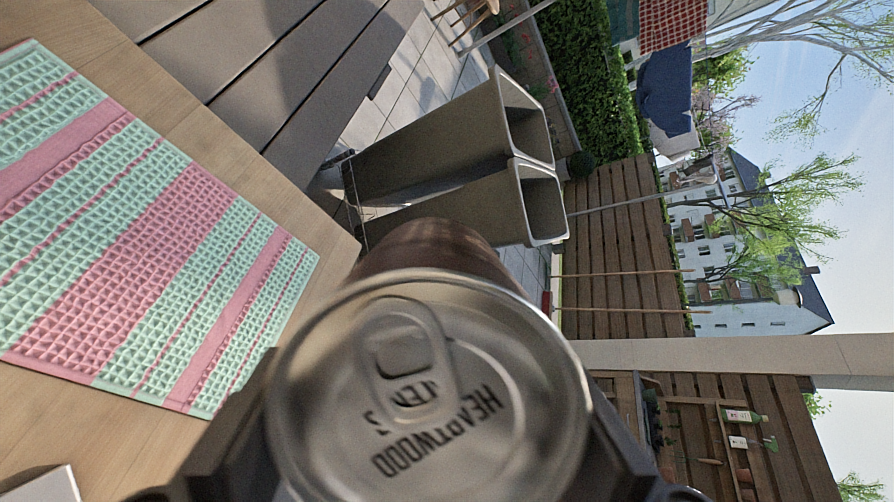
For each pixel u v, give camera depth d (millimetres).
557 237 1217
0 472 240
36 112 282
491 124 1010
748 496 2106
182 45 542
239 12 634
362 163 1349
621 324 3289
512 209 1001
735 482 2147
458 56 2906
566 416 79
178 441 323
